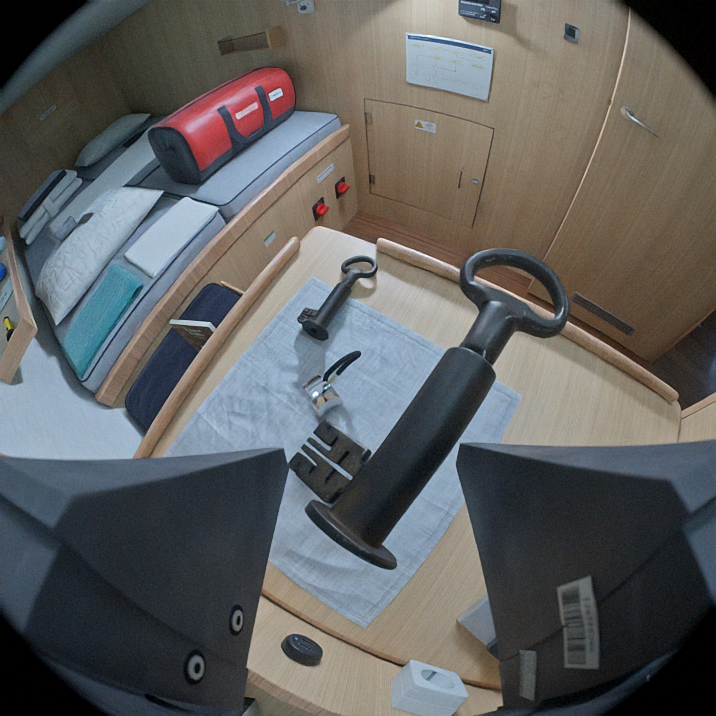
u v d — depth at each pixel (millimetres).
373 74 945
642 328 1079
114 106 1496
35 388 561
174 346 870
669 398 330
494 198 1200
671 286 818
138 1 520
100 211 805
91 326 758
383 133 1198
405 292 449
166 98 1447
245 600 58
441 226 1513
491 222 1319
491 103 836
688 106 282
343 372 404
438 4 558
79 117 1259
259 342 432
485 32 590
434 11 591
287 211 1201
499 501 67
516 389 377
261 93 933
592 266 1050
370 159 1366
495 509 69
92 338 739
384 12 661
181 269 902
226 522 58
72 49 616
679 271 744
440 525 318
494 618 56
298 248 497
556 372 381
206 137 862
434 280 454
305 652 195
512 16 481
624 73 379
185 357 847
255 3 717
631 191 691
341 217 1600
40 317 909
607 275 1029
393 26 709
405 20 668
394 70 892
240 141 989
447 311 431
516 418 362
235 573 57
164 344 883
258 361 420
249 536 69
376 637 265
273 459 95
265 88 936
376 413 380
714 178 378
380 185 1484
